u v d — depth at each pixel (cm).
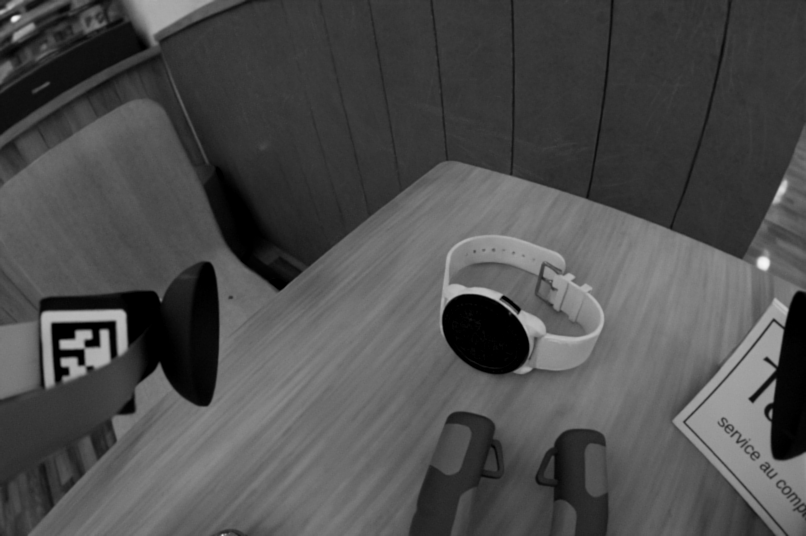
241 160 118.9
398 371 17.5
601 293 18.9
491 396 15.9
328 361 18.5
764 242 111.9
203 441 15.9
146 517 13.1
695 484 11.0
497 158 51.7
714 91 25.8
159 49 109.6
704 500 10.5
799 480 7.7
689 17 22.9
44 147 93.7
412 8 42.9
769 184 26.3
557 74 37.1
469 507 10.9
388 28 47.8
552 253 19.1
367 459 14.7
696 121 29.1
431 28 43.6
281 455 15.2
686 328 16.2
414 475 13.9
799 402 5.7
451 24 41.3
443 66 46.9
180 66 105.3
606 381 15.3
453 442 12.3
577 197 25.2
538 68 38.2
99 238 54.4
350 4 48.5
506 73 41.5
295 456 15.1
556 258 19.1
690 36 24.1
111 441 93.9
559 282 17.5
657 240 21.0
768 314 9.1
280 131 88.5
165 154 58.4
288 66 68.8
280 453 15.2
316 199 99.0
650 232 21.6
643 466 12.2
